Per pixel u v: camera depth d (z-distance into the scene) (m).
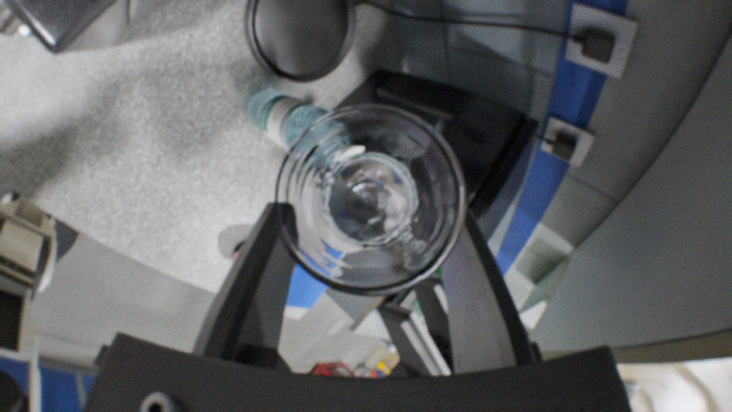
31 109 0.142
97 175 0.232
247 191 0.417
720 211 0.093
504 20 0.315
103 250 0.933
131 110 0.235
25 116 0.139
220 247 0.424
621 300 0.205
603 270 0.308
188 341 1.580
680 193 0.164
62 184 0.199
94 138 0.213
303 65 0.361
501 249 0.917
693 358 0.068
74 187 0.213
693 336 0.079
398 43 0.492
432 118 0.404
